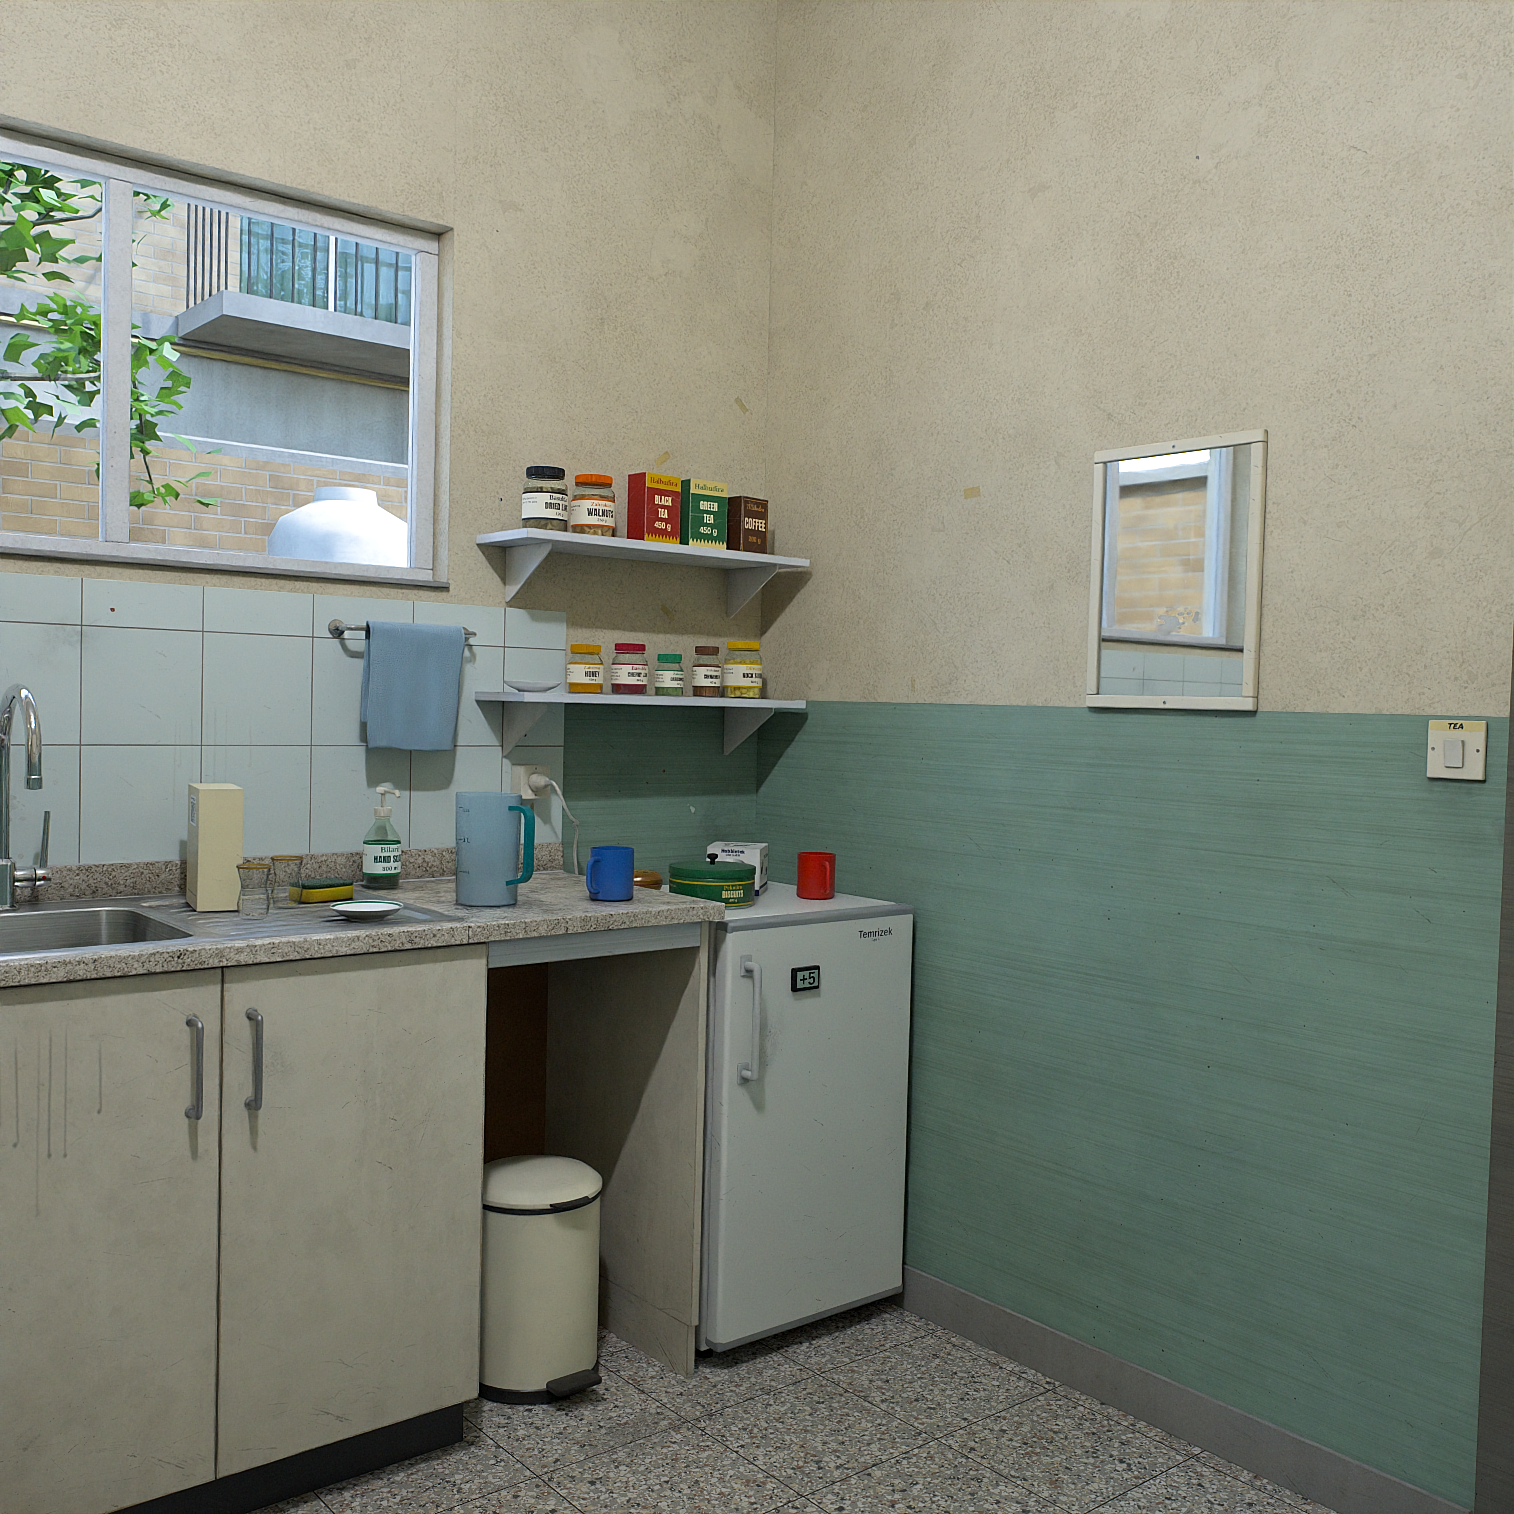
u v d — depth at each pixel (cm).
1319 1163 233.6
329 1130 220.4
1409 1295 222.4
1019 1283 281.1
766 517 324.4
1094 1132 267.4
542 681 286.2
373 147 275.2
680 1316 271.0
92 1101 198.6
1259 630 240.9
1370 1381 227.1
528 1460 239.5
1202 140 249.5
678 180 319.9
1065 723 272.2
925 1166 300.1
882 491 309.2
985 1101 287.6
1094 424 267.0
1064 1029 272.6
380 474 716.9
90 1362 200.0
